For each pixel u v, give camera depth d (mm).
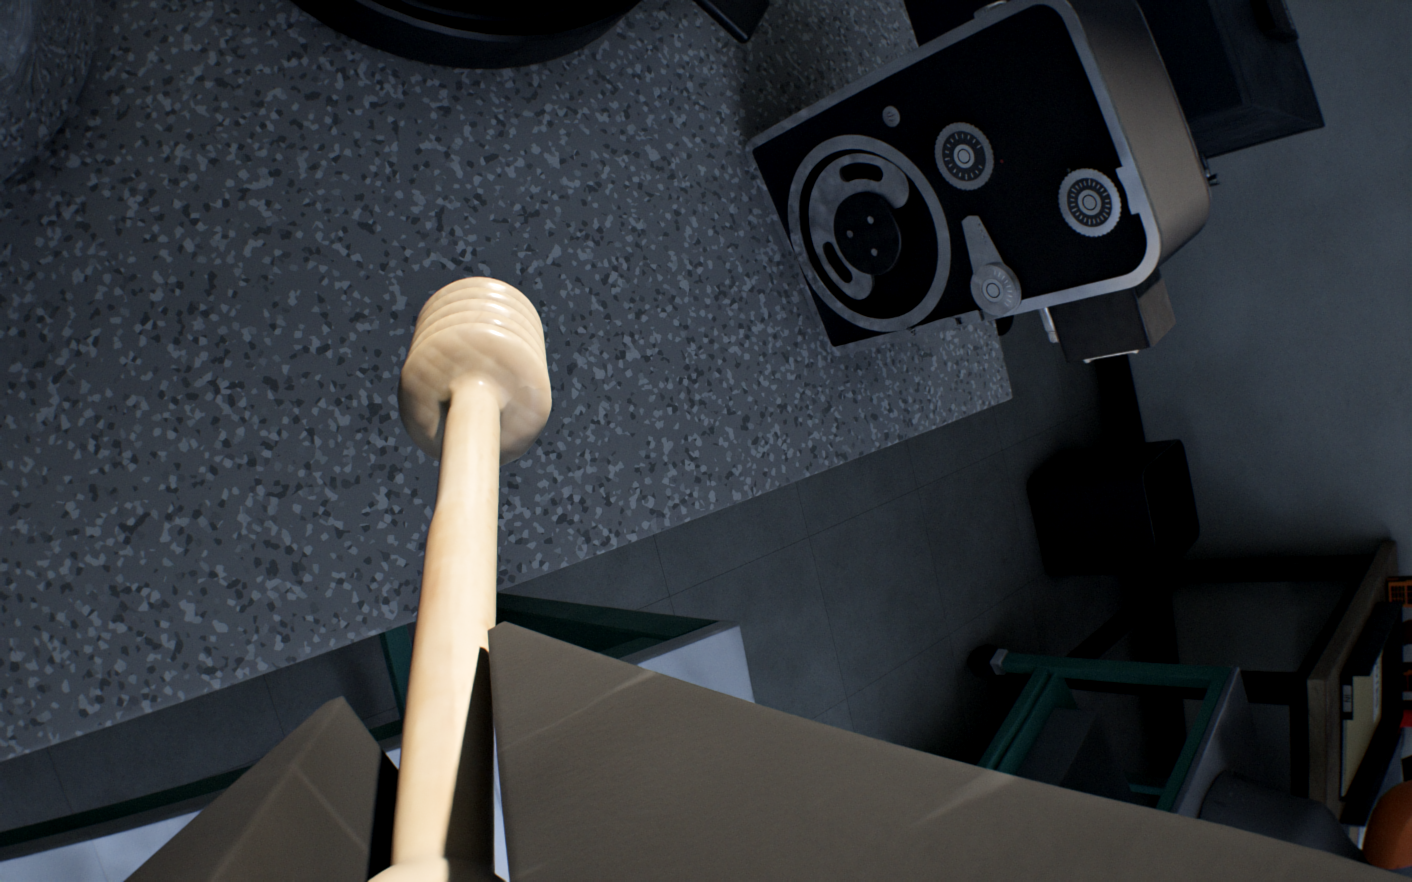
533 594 1247
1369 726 1350
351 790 59
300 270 242
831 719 1546
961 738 1747
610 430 297
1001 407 1911
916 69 270
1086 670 1531
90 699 197
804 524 1547
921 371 390
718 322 327
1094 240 250
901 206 305
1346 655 1267
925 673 1696
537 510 279
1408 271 1458
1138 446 1869
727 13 291
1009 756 1493
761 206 345
